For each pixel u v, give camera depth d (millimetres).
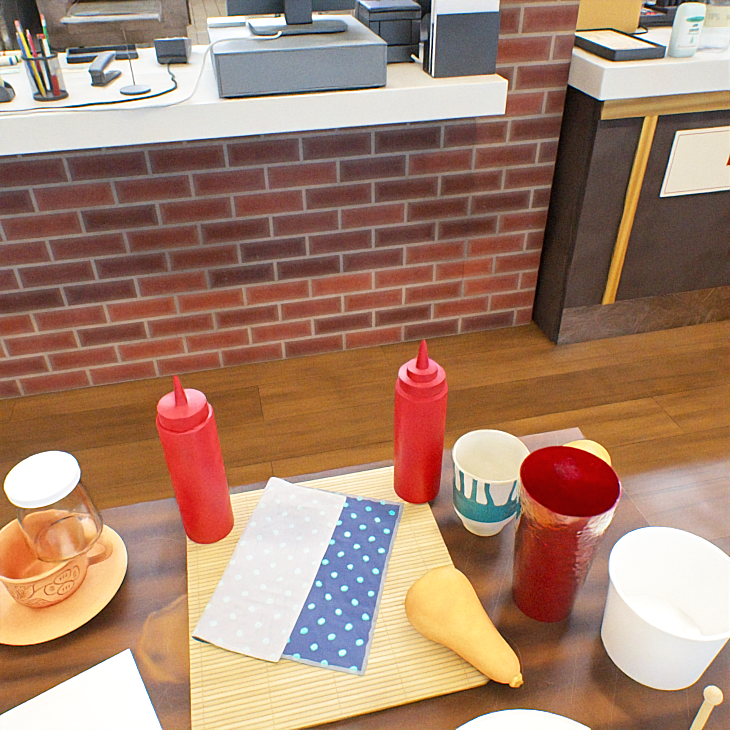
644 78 1832
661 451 1925
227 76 1577
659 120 1954
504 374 2229
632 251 2203
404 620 655
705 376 2208
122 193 1870
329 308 2239
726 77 1886
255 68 1581
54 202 1842
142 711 588
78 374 2163
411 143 1979
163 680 614
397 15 1815
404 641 637
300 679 608
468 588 617
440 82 1721
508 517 716
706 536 1678
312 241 2086
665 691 600
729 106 1965
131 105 1580
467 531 749
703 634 634
